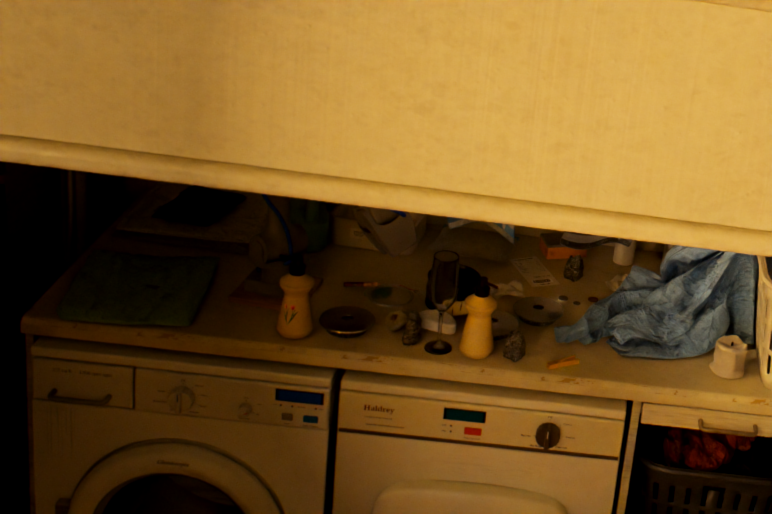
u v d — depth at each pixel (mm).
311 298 2857
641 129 651
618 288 3028
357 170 650
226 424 2695
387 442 2733
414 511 2751
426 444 2741
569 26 631
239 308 2768
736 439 2989
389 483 2768
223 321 2709
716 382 2806
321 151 645
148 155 639
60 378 2630
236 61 627
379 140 645
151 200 3102
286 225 2767
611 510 2828
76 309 2610
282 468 2739
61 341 2641
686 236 666
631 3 629
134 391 2663
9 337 2970
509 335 2750
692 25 635
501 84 639
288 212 2793
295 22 622
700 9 632
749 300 2938
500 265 3153
